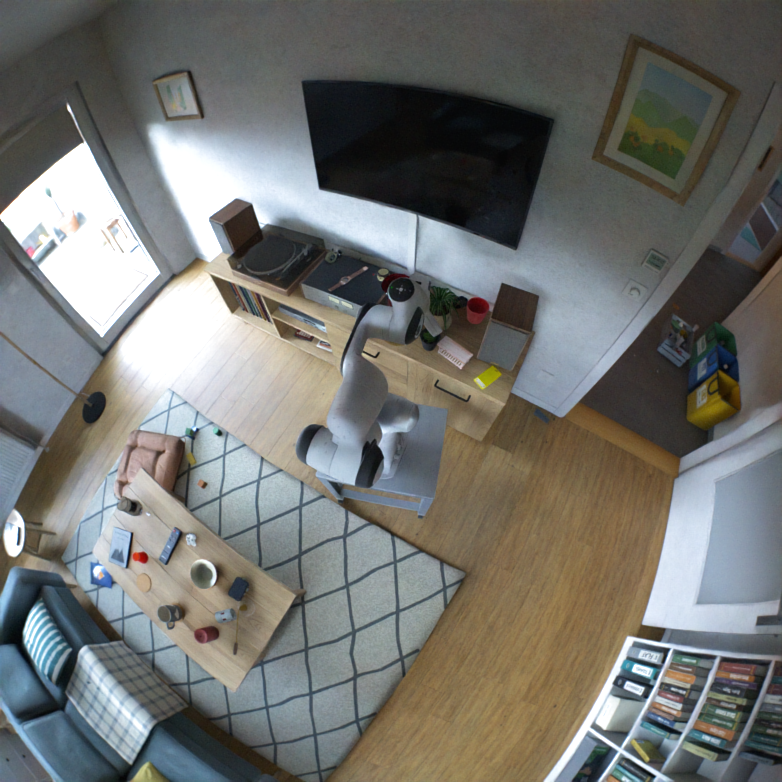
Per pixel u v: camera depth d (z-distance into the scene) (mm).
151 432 1947
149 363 2314
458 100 845
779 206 3166
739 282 2871
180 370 2278
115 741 801
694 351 2246
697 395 2002
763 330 1597
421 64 815
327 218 1712
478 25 617
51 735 573
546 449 2008
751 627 718
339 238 1808
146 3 634
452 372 1527
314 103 1052
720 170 583
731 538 1132
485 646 1522
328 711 1349
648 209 858
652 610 1458
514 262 1385
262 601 1260
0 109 558
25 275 1414
